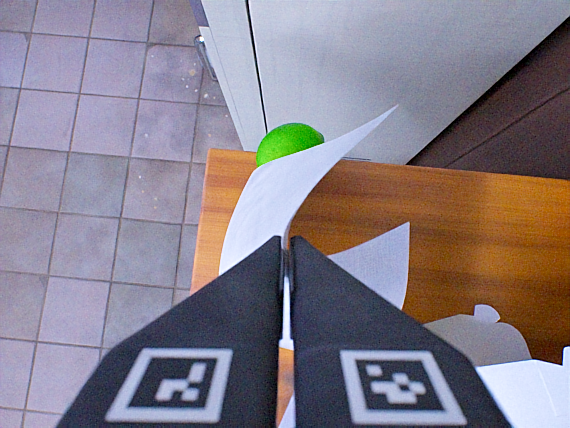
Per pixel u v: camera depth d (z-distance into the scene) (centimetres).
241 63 52.1
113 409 6.8
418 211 35.8
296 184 22.0
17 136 132.9
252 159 36.5
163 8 138.7
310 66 50.8
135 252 127.4
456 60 46.3
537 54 45.8
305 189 18.5
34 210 129.7
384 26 41.3
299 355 8.6
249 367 7.9
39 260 127.3
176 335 8.8
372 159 88.0
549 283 34.8
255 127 75.4
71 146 132.5
